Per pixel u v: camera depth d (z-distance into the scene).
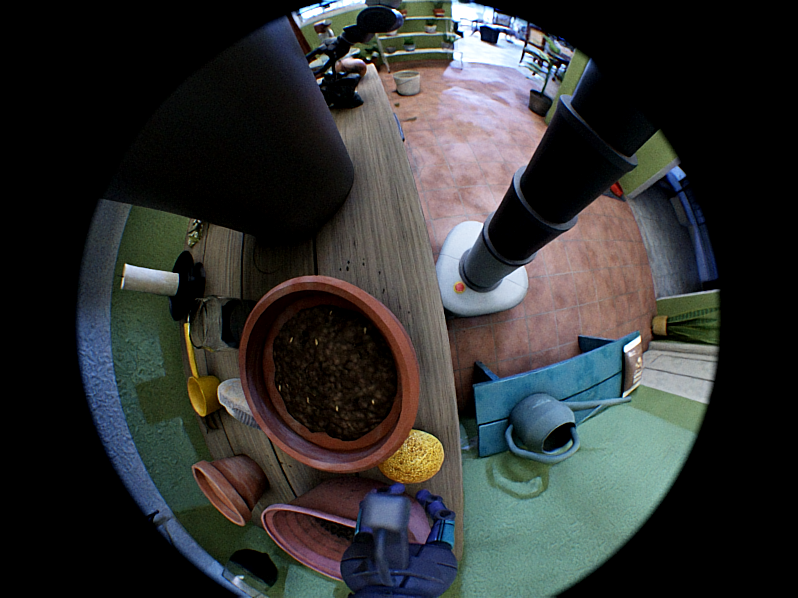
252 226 0.160
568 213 0.212
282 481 0.240
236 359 0.254
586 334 0.927
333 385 0.130
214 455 0.270
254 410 0.116
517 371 0.992
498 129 1.030
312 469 0.232
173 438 0.195
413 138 1.116
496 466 0.525
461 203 1.061
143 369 0.172
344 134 0.243
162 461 0.133
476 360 1.027
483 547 0.217
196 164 0.053
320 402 0.130
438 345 0.215
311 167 0.142
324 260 0.236
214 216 0.112
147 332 0.200
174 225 0.265
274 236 0.207
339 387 0.128
